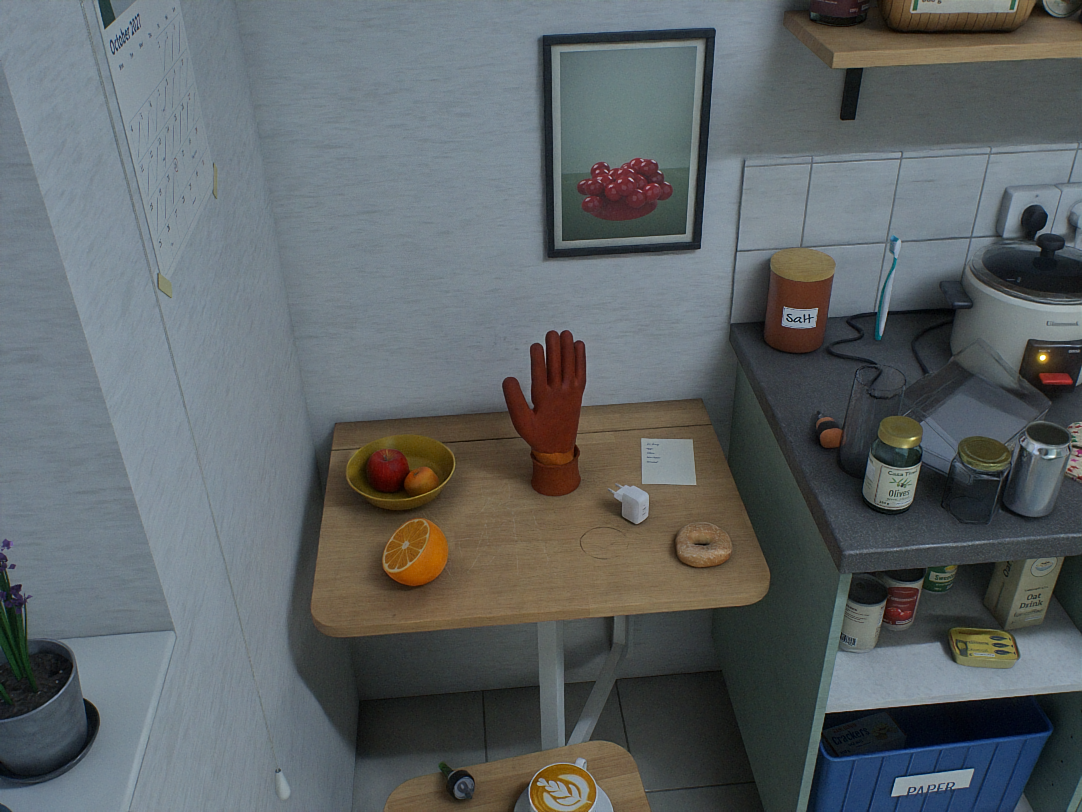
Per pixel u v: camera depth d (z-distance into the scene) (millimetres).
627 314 1841
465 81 1589
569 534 1638
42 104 777
